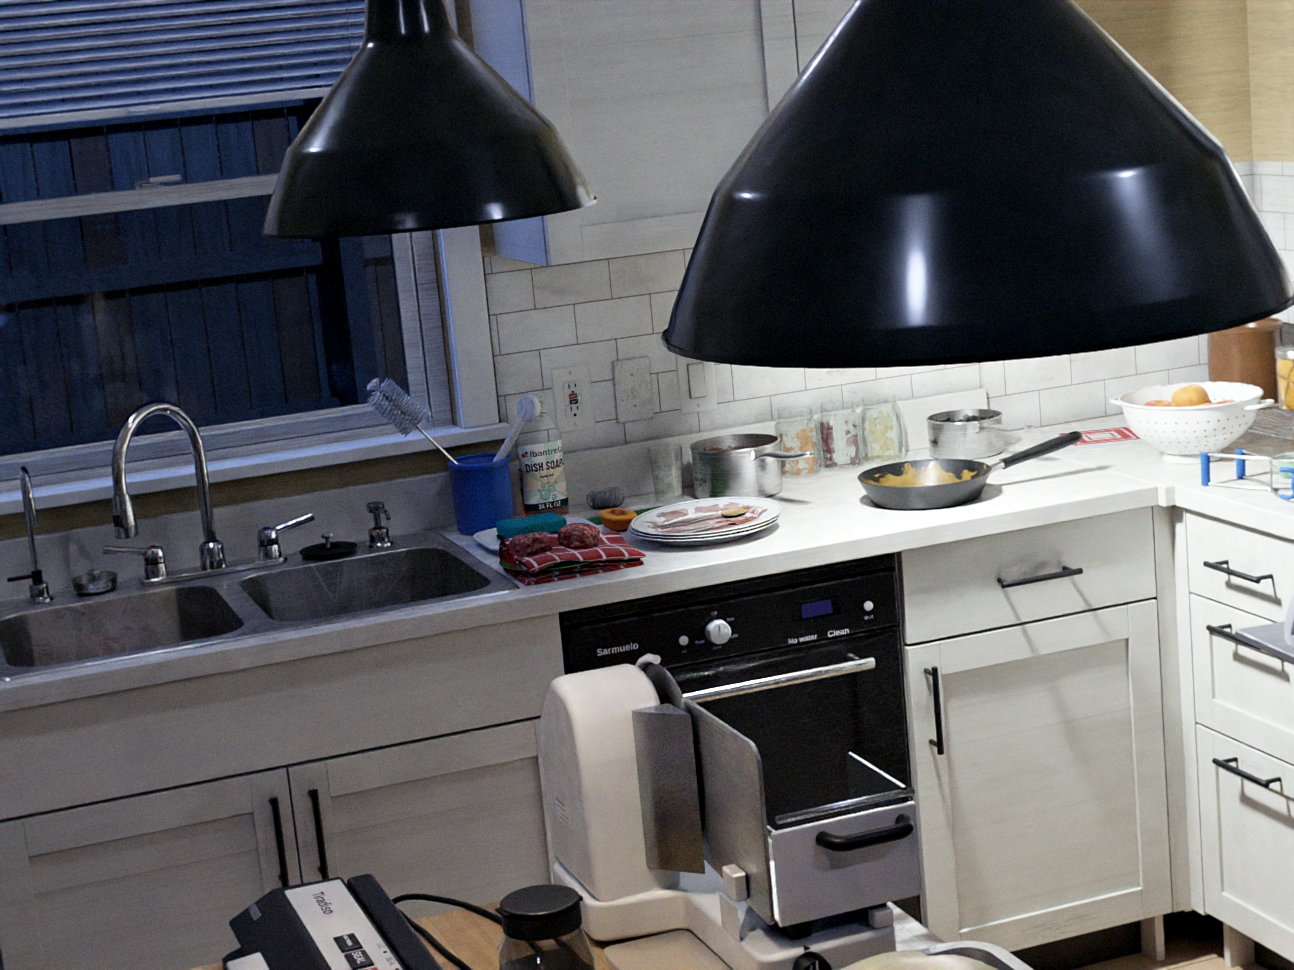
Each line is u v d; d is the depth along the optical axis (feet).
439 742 12.113
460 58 5.710
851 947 6.840
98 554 13.318
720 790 7.010
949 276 2.768
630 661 12.418
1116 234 2.786
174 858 11.747
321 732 11.884
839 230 2.835
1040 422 15.385
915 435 15.006
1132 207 2.806
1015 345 2.741
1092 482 13.534
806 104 2.985
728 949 7.004
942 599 13.011
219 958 11.910
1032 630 13.244
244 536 13.594
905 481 13.814
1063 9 2.975
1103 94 2.889
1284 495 12.552
